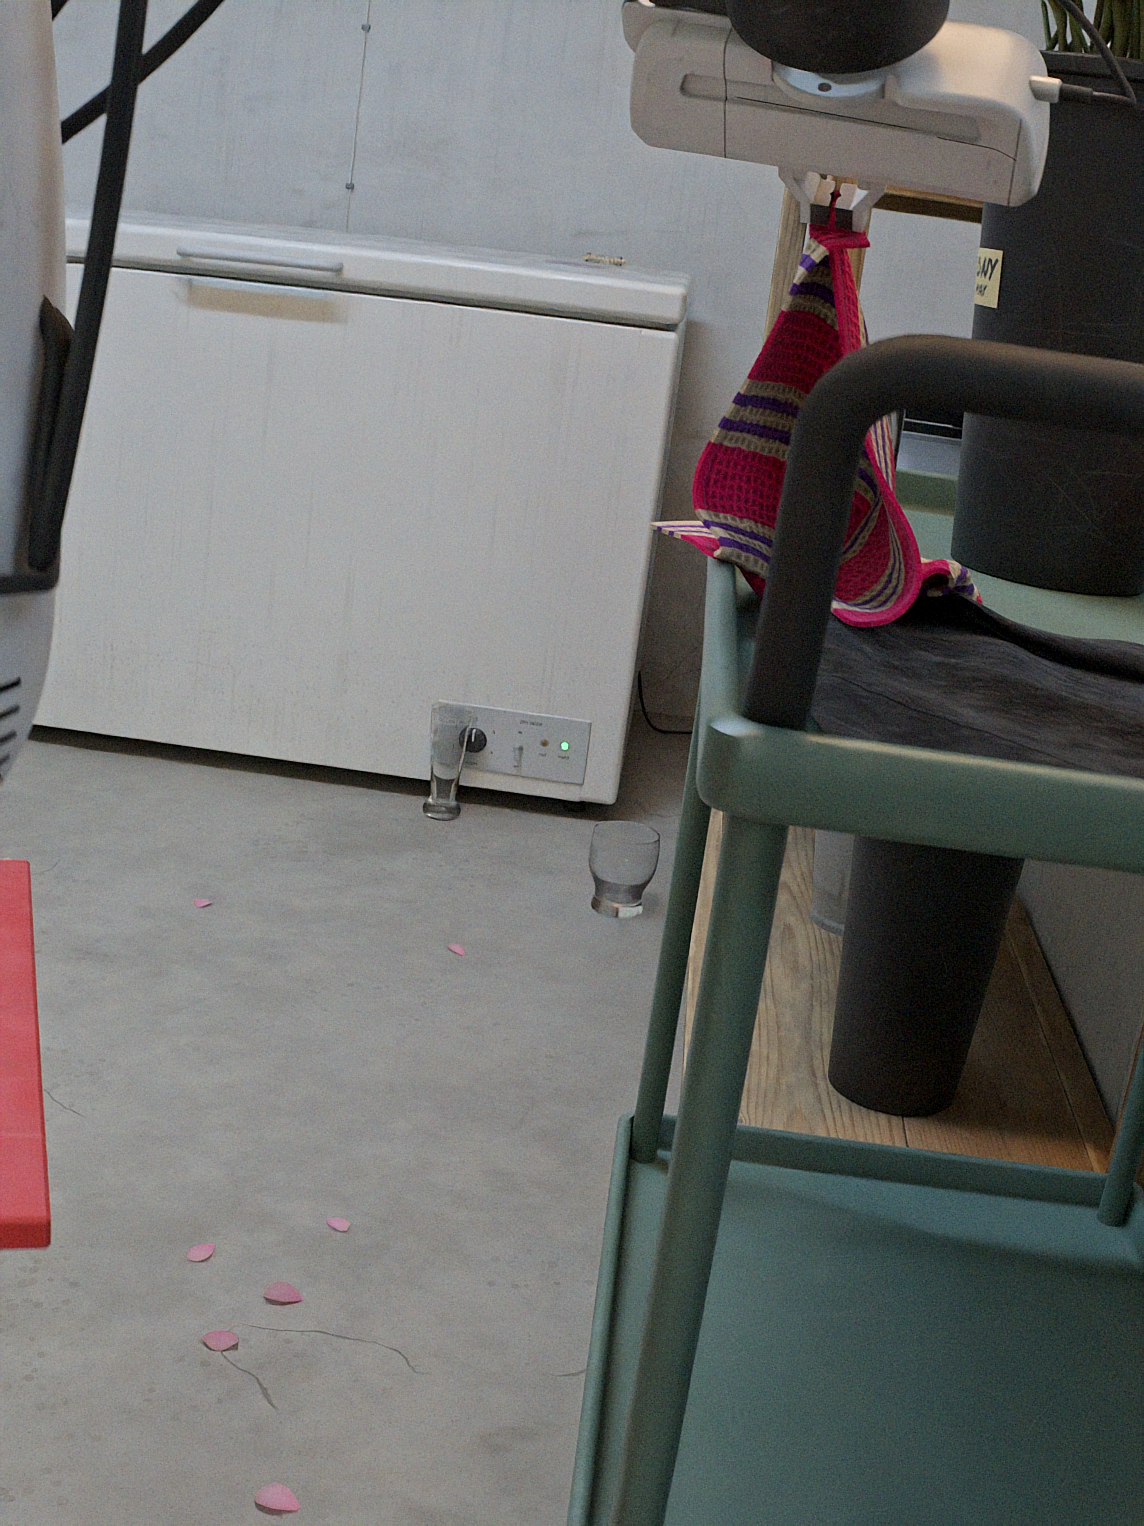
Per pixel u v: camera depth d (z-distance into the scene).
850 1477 1.199
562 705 2.974
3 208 0.395
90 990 2.226
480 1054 2.192
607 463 2.853
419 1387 1.567
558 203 3.453
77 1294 1.631
